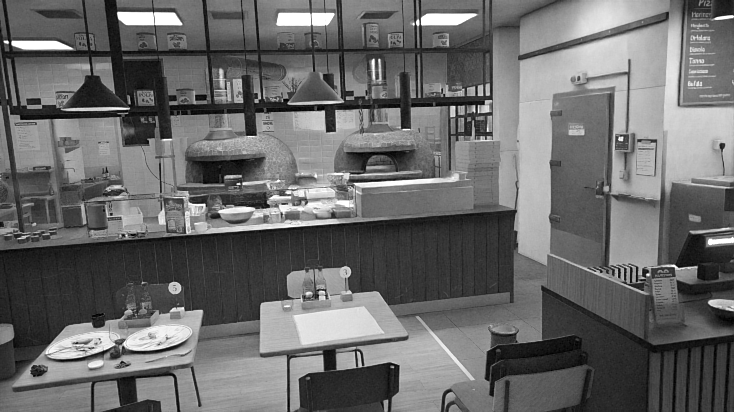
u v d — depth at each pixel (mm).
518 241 6809
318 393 1979
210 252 4310
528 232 6542
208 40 4640
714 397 1948
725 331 1925
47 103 7794
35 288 4071
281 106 4698
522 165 6572
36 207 7956
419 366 3723
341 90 4942
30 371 2219
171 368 2218
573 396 1949
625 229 4800
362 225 4509
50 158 7903
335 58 8569
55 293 4107
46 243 4107
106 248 4140
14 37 6406
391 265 4651
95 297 4185
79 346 2398
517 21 6659
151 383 3644
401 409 3169
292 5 5306
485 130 7927
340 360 3872
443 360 3803
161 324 2700
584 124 5214
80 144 11152
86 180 10145
